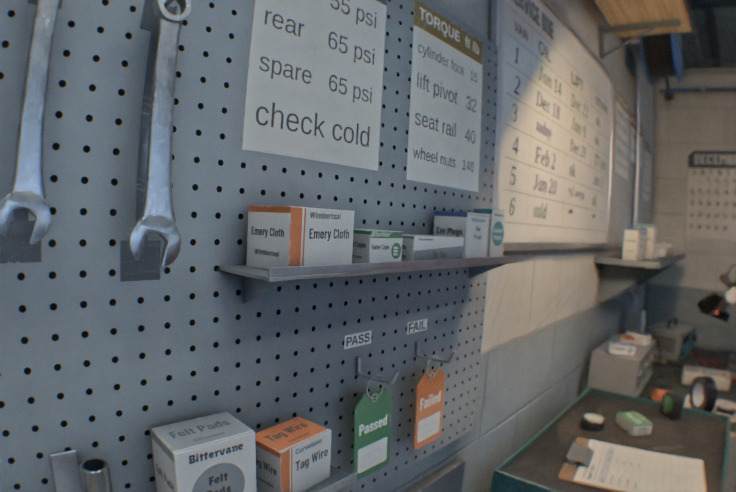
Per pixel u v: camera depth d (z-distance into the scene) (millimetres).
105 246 348
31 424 306
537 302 1098
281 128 468
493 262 662
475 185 768
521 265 1002
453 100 698
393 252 522
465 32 711
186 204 400
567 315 1293
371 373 613
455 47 692
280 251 407
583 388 1475
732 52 4980
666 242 1893
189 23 378
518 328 1025
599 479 824
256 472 440
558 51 1056
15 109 281
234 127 428
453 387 780
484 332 899
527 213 963
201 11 384
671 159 2241
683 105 2170
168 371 399
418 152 643
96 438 348
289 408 511
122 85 342
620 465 874
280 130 467
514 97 879
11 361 294
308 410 533
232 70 418
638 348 1514
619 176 1665
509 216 898
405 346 664
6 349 291
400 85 602
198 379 423
